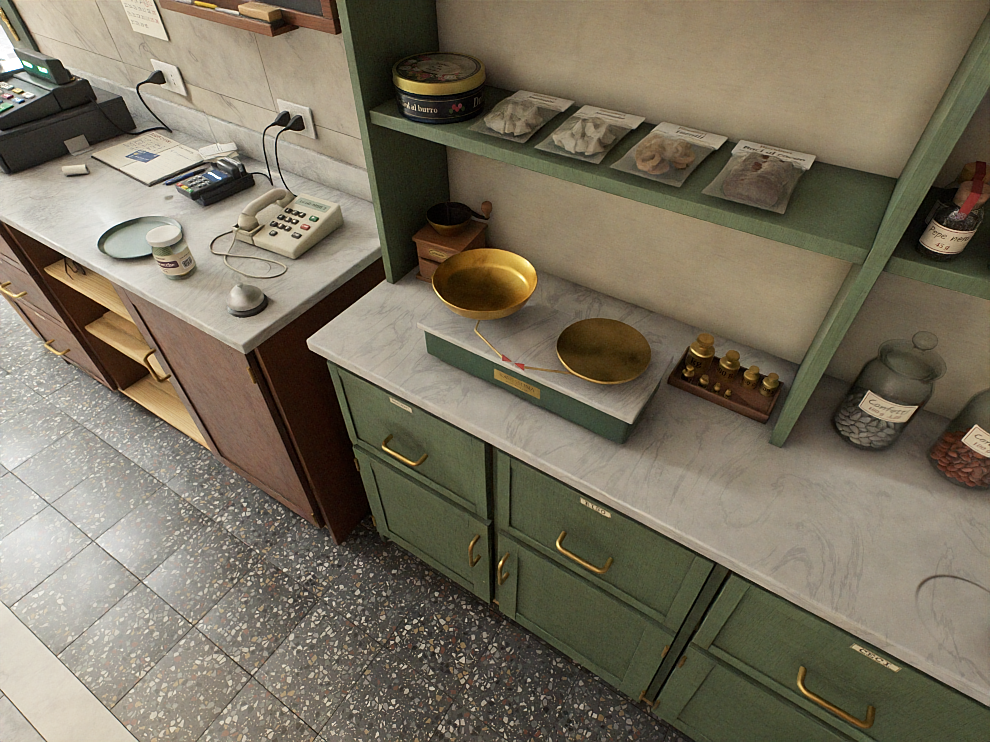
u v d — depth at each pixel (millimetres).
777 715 1125
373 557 1851
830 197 861
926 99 825
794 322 1131
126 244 1455
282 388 1371
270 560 1848
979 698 778
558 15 1028
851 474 996
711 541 909
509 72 1145
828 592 853
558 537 1137
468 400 1117
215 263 1405
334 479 1707
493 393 1130
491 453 1175
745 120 964
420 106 1038
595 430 1035
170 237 1298
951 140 647
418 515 1538
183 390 1701
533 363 1048
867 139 889
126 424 2243
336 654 1649
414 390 1137
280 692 1584
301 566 1832
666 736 1507
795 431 1061
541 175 1247
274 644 1670
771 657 1016
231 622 1715
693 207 860
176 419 2115
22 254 1797
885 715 937
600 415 1002
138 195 1633
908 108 841
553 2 1020
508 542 1317
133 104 1981
